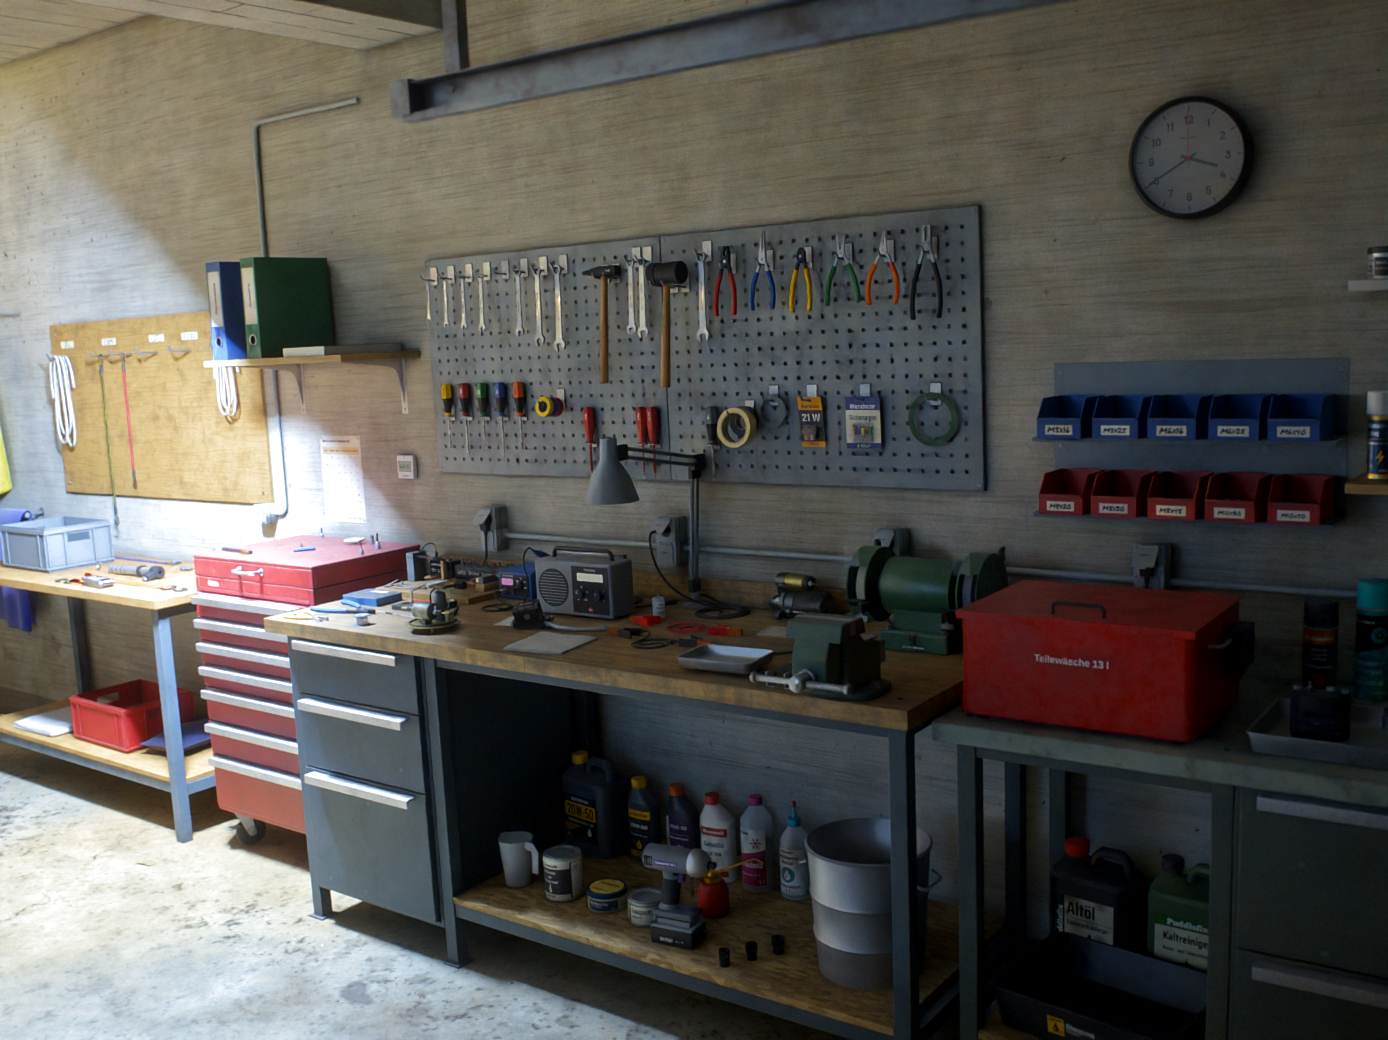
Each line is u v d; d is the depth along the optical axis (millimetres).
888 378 3235
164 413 5069
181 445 5030
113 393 5263
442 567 4028
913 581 2990
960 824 2662
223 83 4607
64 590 4685
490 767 3644
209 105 4670
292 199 4470
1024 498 3087
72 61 5149
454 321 4077
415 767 3477
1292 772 2218
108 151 5081
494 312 3973
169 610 4419
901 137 3140
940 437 3176
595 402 3791
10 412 5807
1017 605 2600
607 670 2988
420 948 3637
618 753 3947
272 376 4635
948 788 3311
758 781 3657
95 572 4830
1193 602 2549
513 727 3710
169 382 5020
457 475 4183
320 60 4294
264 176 4542
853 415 3286
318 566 3977
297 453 4641
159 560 5212
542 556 3692
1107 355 2925
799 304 3353
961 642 3008
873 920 2859
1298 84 2616
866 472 3308
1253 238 2710
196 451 4977
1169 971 2745
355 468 4468
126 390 5130
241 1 3499
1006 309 3048
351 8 3672
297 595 4012
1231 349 2767
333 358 3972
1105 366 2929
